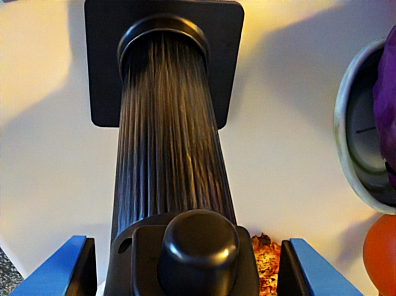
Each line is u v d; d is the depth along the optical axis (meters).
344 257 0.378
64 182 0.298
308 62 0.256
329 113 0.280
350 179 0.224
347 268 0.389
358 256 0.379
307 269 0.100
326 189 0.323
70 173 0.293
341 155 0.221
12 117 0.262
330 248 0.368
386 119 0.198
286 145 0.294
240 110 0.272
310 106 0.275
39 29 0.230
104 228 0.330
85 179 0.298
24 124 0.266
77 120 0.267
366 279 0.402
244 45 0.246
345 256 0.377
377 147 0.255
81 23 0.230
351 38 0.248
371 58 0.242
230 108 0.271
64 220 0.321
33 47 0.236
